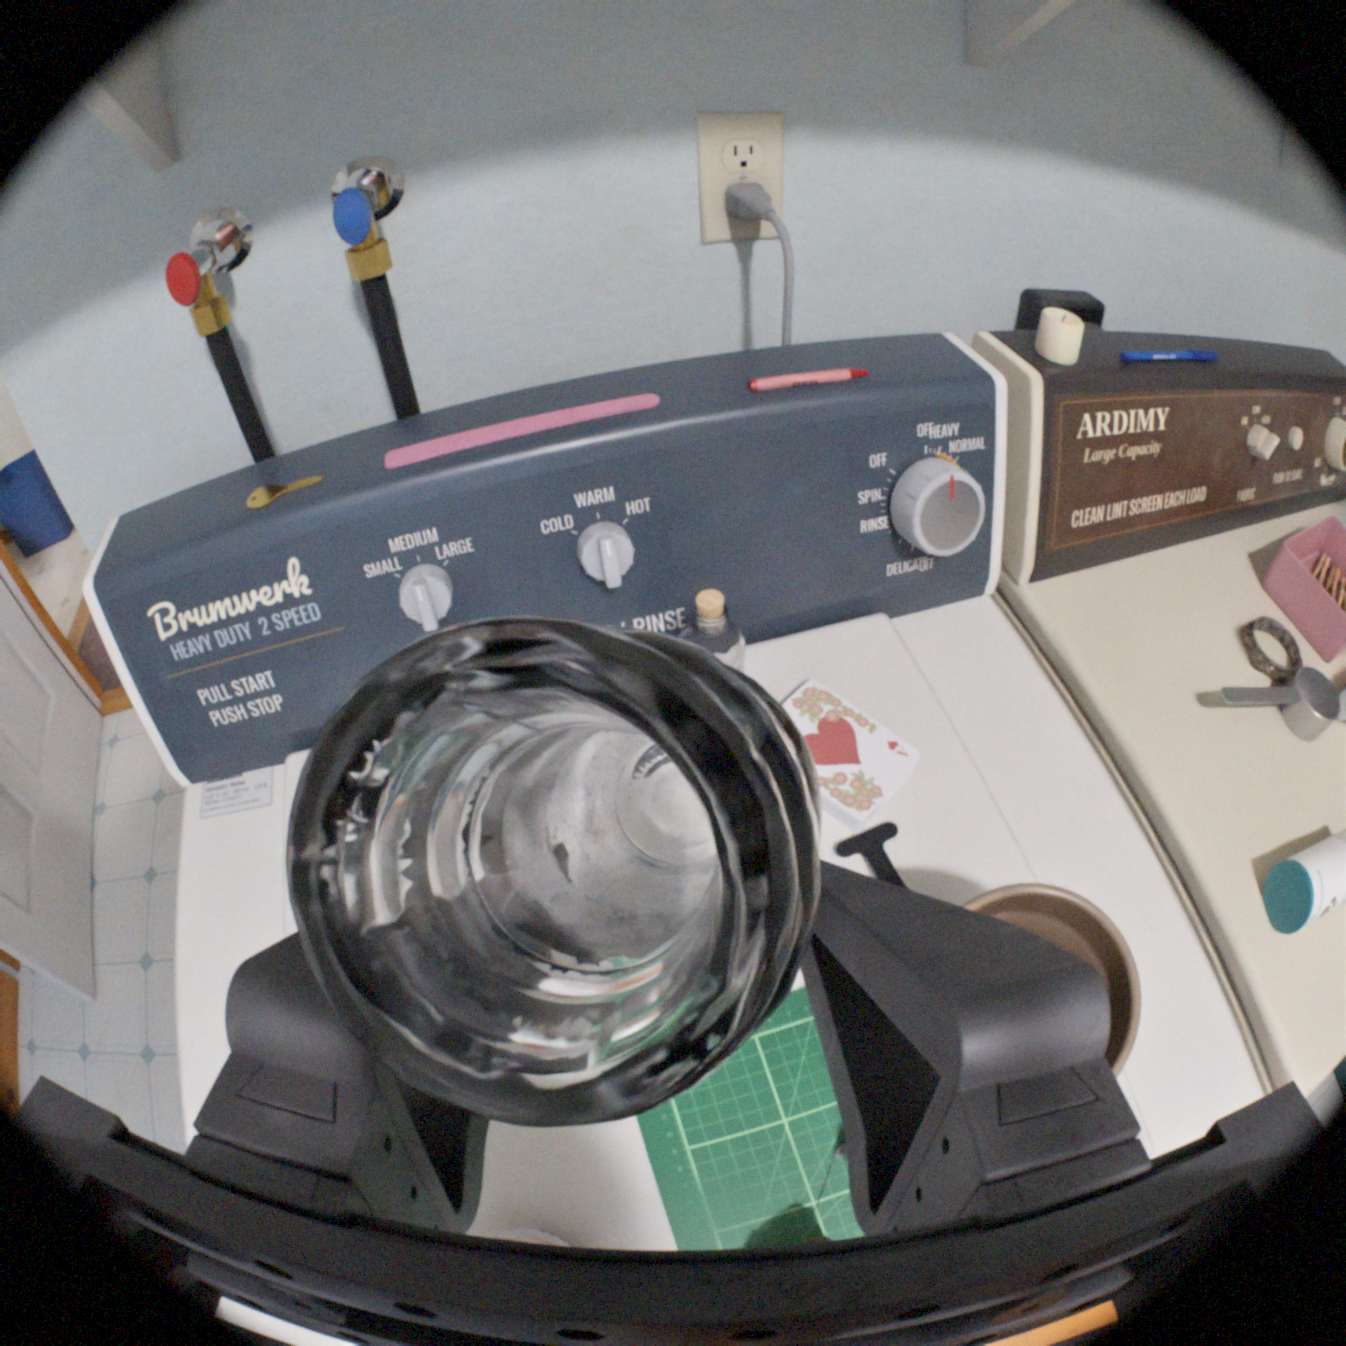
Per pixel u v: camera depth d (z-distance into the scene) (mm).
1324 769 424
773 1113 312
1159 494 563
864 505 497
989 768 466
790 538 497
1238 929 358
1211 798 427
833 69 426
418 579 425
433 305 506
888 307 608
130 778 1552
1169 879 428
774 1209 276
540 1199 285
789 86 434
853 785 423
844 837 418
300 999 64
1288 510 637
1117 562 594
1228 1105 277
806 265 561
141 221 360
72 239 338
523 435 436
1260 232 584
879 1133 85
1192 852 405
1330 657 487
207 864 435
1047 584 578
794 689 492
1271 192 535
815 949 117
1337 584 560
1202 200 547
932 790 434
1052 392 488
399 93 371
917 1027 73
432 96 381
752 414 449
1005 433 497
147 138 285
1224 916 369
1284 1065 285
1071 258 596
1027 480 527
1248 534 621
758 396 454
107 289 384
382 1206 55
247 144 356
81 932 1194
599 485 448
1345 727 446
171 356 451
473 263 490
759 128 455
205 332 385
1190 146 492
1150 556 598
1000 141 490
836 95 445
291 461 444
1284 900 341
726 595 507
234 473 444
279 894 423
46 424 434
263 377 498
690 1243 265
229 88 316
